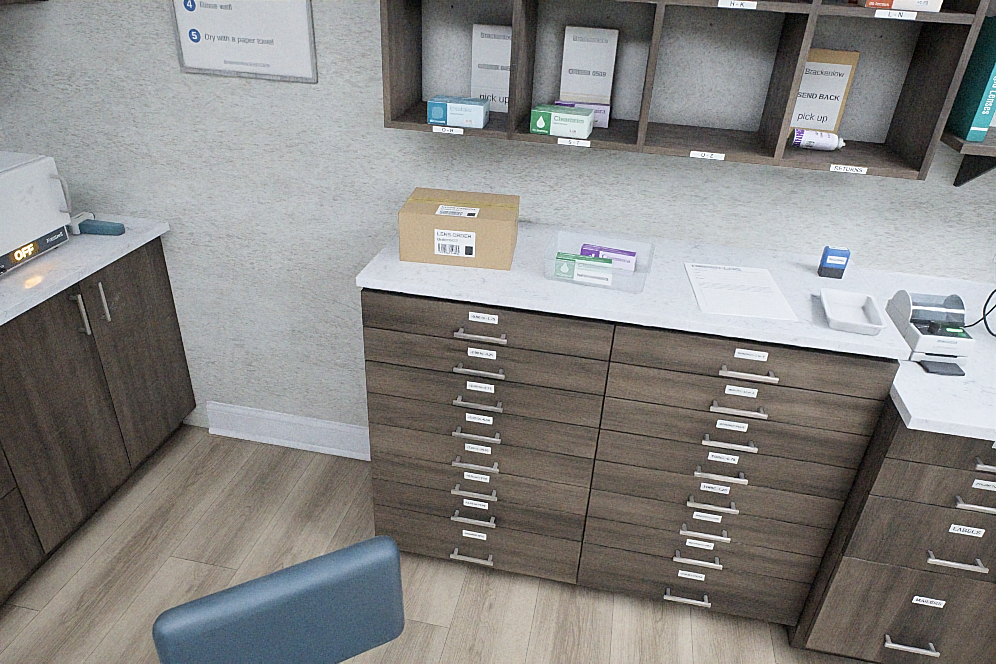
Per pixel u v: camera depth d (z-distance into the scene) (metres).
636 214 1.919
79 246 2.022
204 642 0.998
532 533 1.925
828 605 1.733
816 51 1.591
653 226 1.926
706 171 1.825
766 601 1.875
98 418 2.096
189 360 2.510
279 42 1.875
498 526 1.941
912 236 1.802
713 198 1.856
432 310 1.637
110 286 2.068
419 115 1.715
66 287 1.850
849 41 1.609
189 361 2.513
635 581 1.936
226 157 2.084
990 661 1.717
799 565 1.792
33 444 1.863
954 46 1.391
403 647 1.873
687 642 1.931
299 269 2.226
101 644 1.837
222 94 1.989
